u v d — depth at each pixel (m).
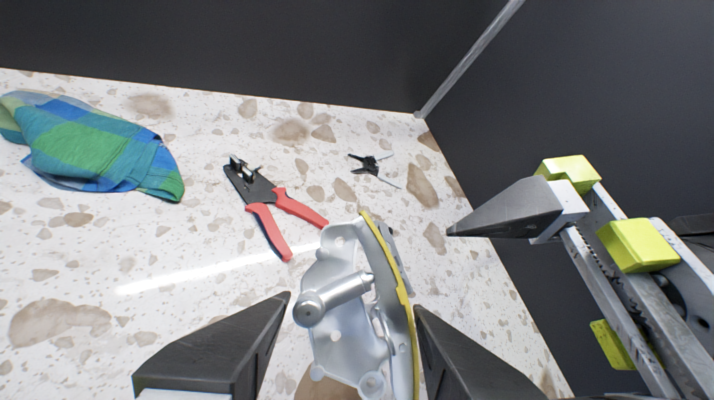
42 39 0.313
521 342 0.511
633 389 0.427
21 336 0.232
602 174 0.426
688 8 0.332
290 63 0.459
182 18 0.343
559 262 0.498
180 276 0.307
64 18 0.303
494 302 0.530
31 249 0.261
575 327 0.489
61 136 0.283
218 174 0.389
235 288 0.327
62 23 0.306
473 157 0.632
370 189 0.522
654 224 0.111
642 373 0.104
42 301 0.247
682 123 0.348
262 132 0.465
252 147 0.440
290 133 0.495
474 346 0.092
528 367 0.488
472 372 0.077
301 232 0.406
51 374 0.229
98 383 0.239
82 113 0.325
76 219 0.288
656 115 0.367
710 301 0.093
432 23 0.486
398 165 0.601
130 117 0.370
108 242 0.291
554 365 0.522
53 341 0.239
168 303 0.290
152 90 0.406
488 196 0.611
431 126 0.737
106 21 0.318
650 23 0.361
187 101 0.425
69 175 0.285
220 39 0.383
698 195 0.344
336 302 0.118
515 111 0.533
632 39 0.378
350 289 0.119
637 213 0.396
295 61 0.459
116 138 0.321
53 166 0.272
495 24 0.531
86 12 0.305
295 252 0.386
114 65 0.366
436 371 0.089
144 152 0.332
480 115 0.602
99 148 0.303
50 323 0.243
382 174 0.560
